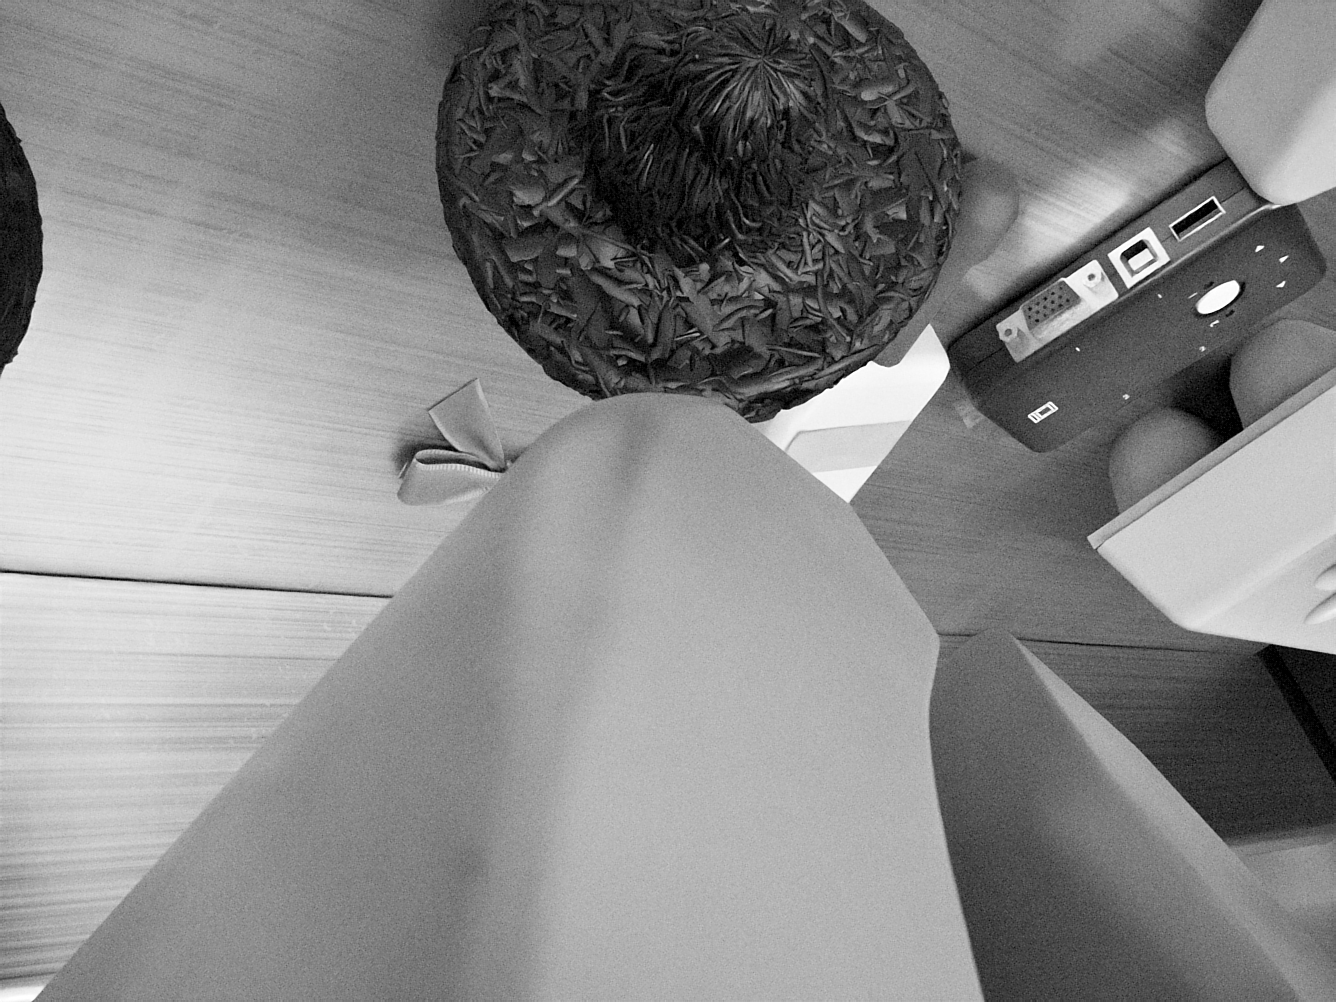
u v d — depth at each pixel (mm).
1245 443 470
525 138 248
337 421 352
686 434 79
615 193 237
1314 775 782
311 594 410
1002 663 106
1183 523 481
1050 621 658
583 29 255
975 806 94
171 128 263
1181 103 366
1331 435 456
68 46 242
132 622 367
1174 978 77
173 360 314
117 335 302
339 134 278
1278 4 324
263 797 62
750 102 206
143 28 245
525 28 251
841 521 94
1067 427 449
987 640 111
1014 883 87
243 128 269
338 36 260
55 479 333
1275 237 397
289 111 270
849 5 267
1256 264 406
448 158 243
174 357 313
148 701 357
